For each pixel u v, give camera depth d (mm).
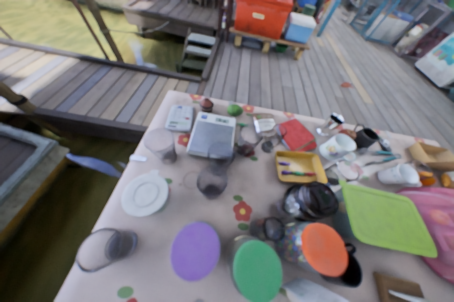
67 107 1462
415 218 428
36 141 1187
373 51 3633
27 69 1649
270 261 265
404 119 2239
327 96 2262
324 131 661
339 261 281
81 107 1484
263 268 258
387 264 432
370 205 429
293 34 2476
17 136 1185
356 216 404
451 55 2868
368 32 4017
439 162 604
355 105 2245
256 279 249
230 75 2174
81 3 3721
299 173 532
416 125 2204
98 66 1850
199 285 348
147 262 356
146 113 1569
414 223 419
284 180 488
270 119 647
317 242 293
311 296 263
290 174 539
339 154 563
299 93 2194
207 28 2926
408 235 398
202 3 3633
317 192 477
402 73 3175
